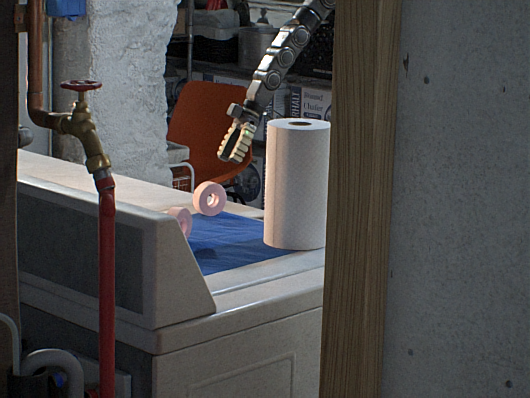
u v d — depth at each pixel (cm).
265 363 218.0
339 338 143.8
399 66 137.4
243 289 220.9
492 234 132.3
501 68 128.6
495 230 131.9
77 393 188.0
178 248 198.9
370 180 137.5
